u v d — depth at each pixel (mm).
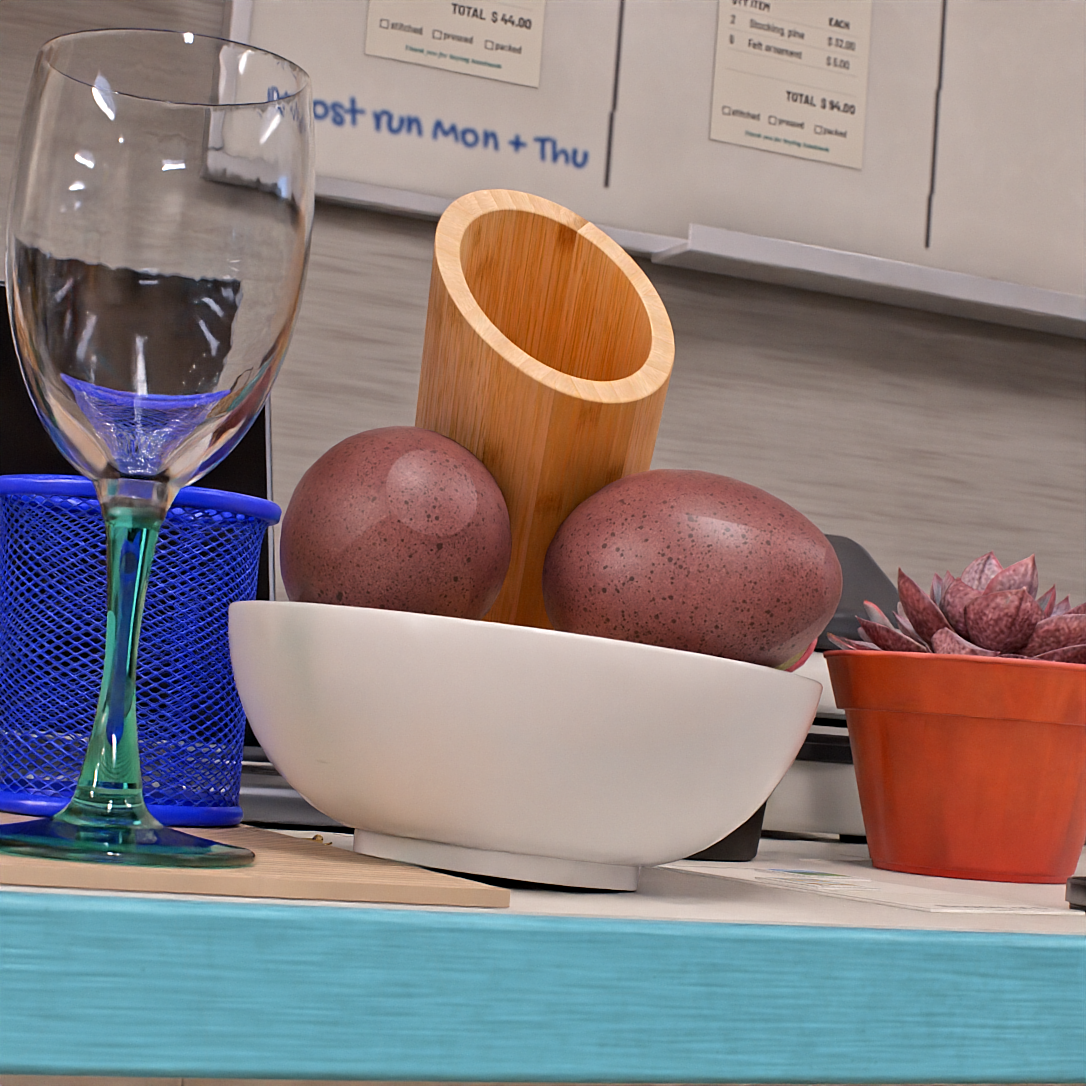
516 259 620
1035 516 1505
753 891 661
